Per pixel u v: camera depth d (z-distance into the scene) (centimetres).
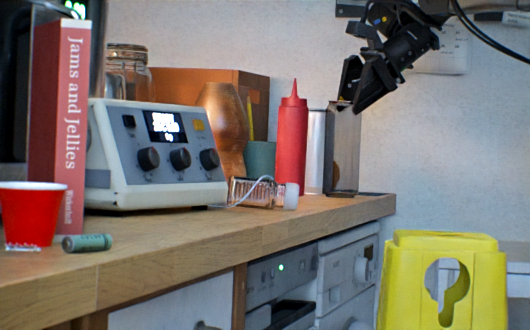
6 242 114.9
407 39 242.3
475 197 268.6
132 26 282.1
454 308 119.1
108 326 111.4
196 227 147.9
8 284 87.8
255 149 244.2
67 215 120.0
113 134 159.5
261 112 269.2
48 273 94.9
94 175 158.8
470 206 268.8
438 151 270.0
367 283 258.6
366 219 234.2
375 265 266.0
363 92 238.9
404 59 242.0
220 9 278.5
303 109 235.2
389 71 241.9
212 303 143.1
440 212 269.9
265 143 244.0
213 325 143.9
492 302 118.7
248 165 245.2
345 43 273.6
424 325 119.0
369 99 239.5
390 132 271.8
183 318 132.7
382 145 272.1
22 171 140.8
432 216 270.2
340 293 229.5
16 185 112.9
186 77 253.6
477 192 268.6
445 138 269.8
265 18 276.7
